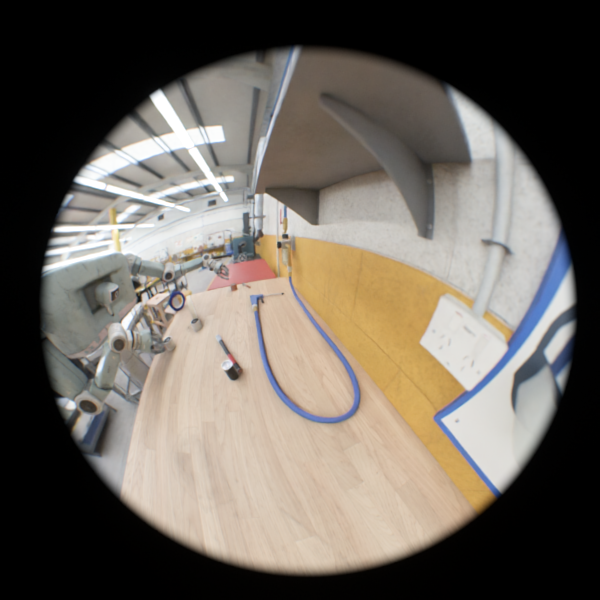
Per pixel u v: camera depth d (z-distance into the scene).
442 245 0.123
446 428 0.091
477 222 0.054
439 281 0.146
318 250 0.496
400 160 0.069
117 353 0.108
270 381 0.321
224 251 7.173
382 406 0.260
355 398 0.280
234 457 0.141
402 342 0.237
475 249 0.073
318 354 0.421
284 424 0.235
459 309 0.096
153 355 1.133
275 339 0.472
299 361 0.396
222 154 1.815
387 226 0.211
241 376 0.335
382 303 0.277
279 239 1.049
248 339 0.464
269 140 0.085
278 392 0.294
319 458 0.164
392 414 0.234
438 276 0.146
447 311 0.113
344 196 0.285
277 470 0.134
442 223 0.108
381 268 0.259
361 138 0.050
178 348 0.375
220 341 0.420
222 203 5.854
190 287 3.378
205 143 0.936
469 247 0.081
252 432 0.206
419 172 0.081
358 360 0.391
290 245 0.723
